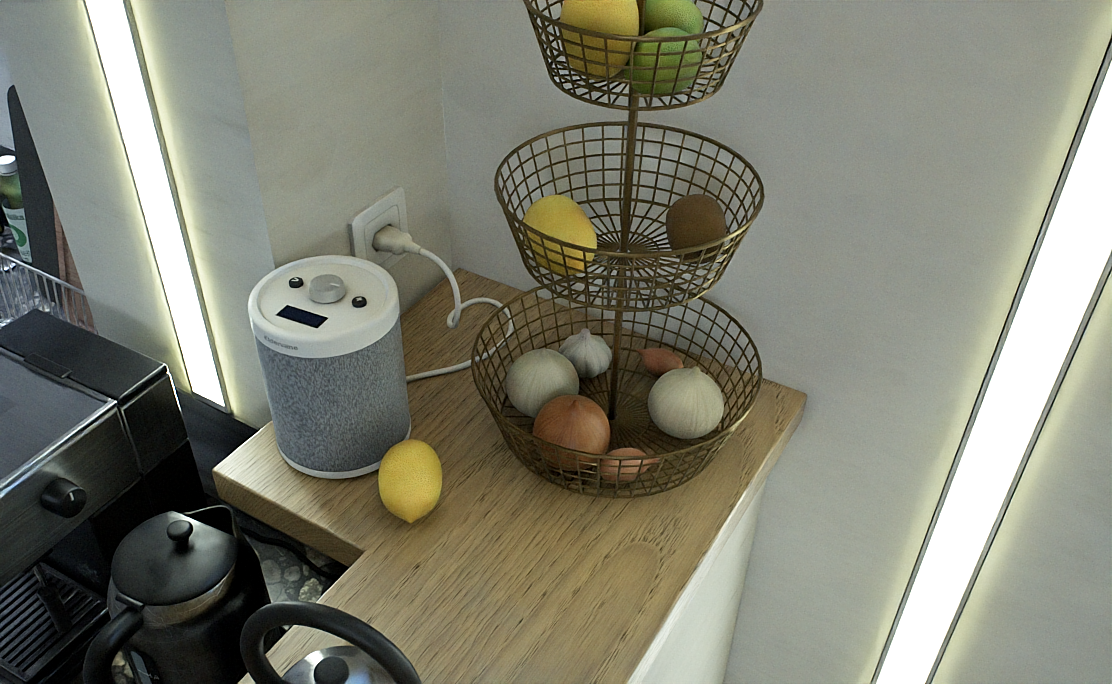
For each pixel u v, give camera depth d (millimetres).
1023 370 920
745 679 1397
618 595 863
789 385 1078
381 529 919
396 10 998
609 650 820
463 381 1080
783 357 1062
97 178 1054
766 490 1180
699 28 792
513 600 858
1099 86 761
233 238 983
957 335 941
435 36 1067
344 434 925
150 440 1079
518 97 1061
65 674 1080
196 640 936
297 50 900
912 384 996
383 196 1077
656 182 959
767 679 1371
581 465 944
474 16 1035
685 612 1030
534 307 1185
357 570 882
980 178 851
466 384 1077
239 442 1195
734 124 945
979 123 827
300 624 631
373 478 968
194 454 1276
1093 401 906
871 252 942
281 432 949
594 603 856
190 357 1146
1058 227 834
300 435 930
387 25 994
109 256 1128
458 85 1095
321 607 629
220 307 1063
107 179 1045
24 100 1047
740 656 1375
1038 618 1071
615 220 1082
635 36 690
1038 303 879
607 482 914
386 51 1007
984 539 1046
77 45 947
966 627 1131
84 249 1149
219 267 1023
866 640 1227
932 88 832
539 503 945
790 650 1313
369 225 1067
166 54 886
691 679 1196
